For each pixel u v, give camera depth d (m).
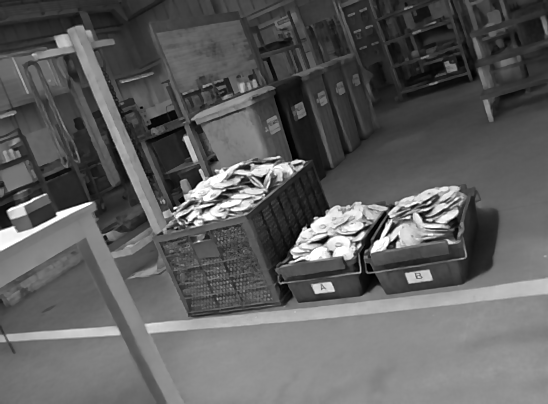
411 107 6.581
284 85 4.125
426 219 2.064
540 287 1.675
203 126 3.906
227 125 3.811
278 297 2.317
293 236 2.540
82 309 3.430
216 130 3.870
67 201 7.619
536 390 1.242
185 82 4.207
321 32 11.310
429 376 1.475
